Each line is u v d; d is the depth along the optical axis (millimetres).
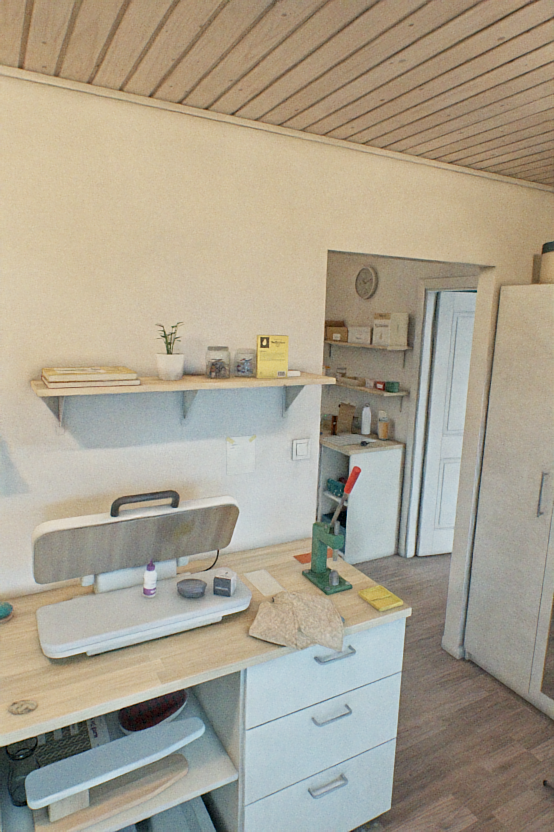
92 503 1822
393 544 4187
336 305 4757
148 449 1883
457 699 2619
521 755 2291
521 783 2152
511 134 1904
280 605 1645
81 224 1651
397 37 1267
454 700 2611
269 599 1783
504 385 2571
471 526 2799
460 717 2500
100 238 1684
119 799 1464
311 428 2200
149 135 1699
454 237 2386
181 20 1220
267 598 1789
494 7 1135
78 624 1482
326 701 1664
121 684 1357
